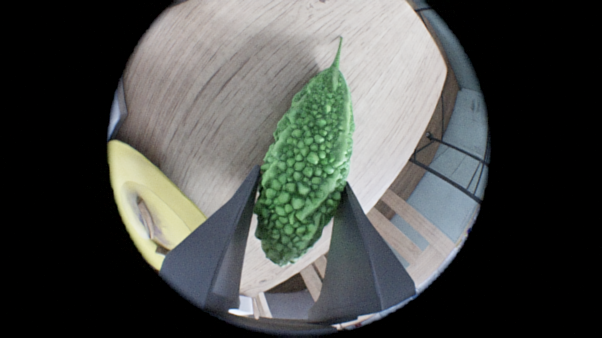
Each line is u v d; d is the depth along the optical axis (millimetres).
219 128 94
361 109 113
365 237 56
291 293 992
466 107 1015
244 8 72
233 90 89
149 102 73
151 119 77
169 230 97
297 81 97
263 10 76
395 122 125
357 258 53
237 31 77
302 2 79
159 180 73
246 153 102
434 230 209
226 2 66
